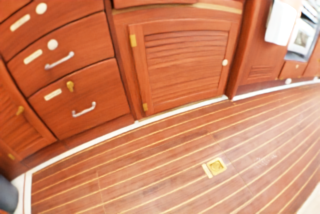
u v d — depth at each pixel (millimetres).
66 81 394
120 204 525
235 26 478
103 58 406
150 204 529
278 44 621
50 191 534
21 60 226
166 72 576
